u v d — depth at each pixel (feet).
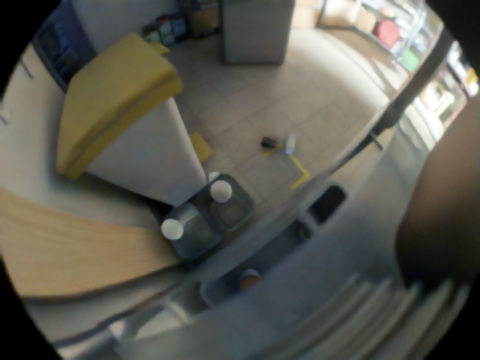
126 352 0.209
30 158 0.254
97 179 0.903
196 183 1.632
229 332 1.030
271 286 1.363
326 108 2.351
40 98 0.314
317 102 2.383
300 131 2.192
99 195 0.840
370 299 0.185
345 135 2.203
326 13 2.991
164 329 0.543
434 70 0.166
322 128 2.222
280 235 1.517
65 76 3.711
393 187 1.950
